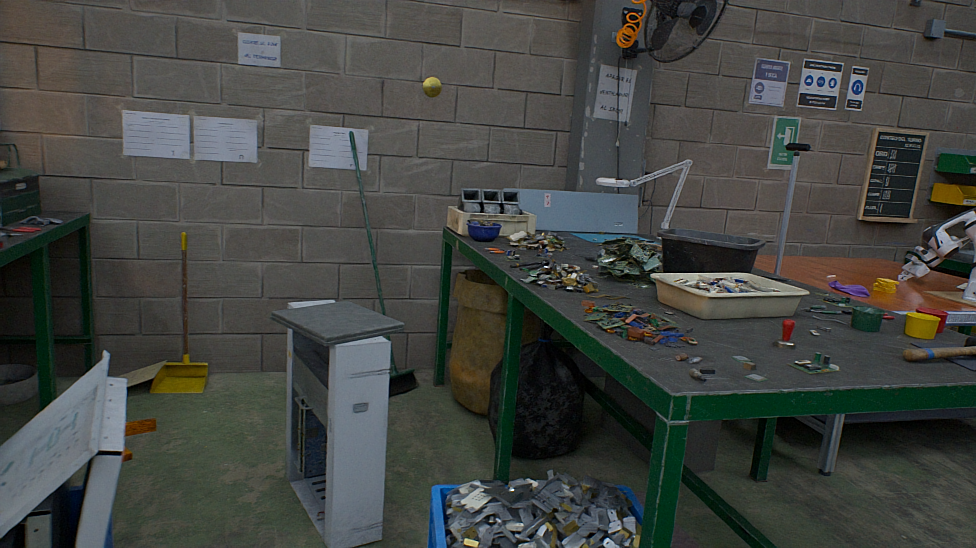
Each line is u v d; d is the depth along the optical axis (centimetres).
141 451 272.1
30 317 331.2
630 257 240.0
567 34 370.6
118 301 340.1
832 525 255.4
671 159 403.5
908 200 454.4
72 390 190.4
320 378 216.9
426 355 389.8
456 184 372.6
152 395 326.5
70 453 149.8
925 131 448.1
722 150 411.2
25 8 303.0
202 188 339.0
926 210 462.7
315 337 203.7
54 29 307.7
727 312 198.2
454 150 368.2
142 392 329.1
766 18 399.7
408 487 259.9
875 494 281.9
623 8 352.7
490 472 276.2
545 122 378.1
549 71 372.3
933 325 192.1
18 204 284.2
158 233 338.1
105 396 170.1
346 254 365.0
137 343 346.9
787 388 143.3
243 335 360.0
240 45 329.0
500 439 248.3
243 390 340.6
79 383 191.8
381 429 214.7
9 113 310.2
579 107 370.4
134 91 321.6
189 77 326.5
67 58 311.6
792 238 439.0
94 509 145.4
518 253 286.3
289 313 221.0
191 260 345.5
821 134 427.4
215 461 268.6
